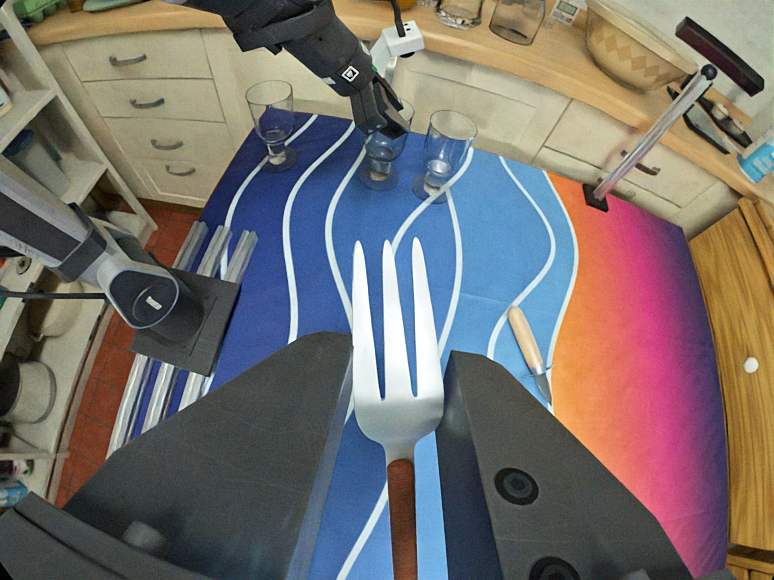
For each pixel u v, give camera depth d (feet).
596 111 1.732
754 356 1.426
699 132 1.708
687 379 1.511
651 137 1.410
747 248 1.603
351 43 0.818
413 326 1.420
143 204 3.988
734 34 1.650
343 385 0.228
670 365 1.534
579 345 1.500
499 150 2.275
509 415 0.213
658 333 1.618
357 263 0.292
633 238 1.930
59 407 2.429
